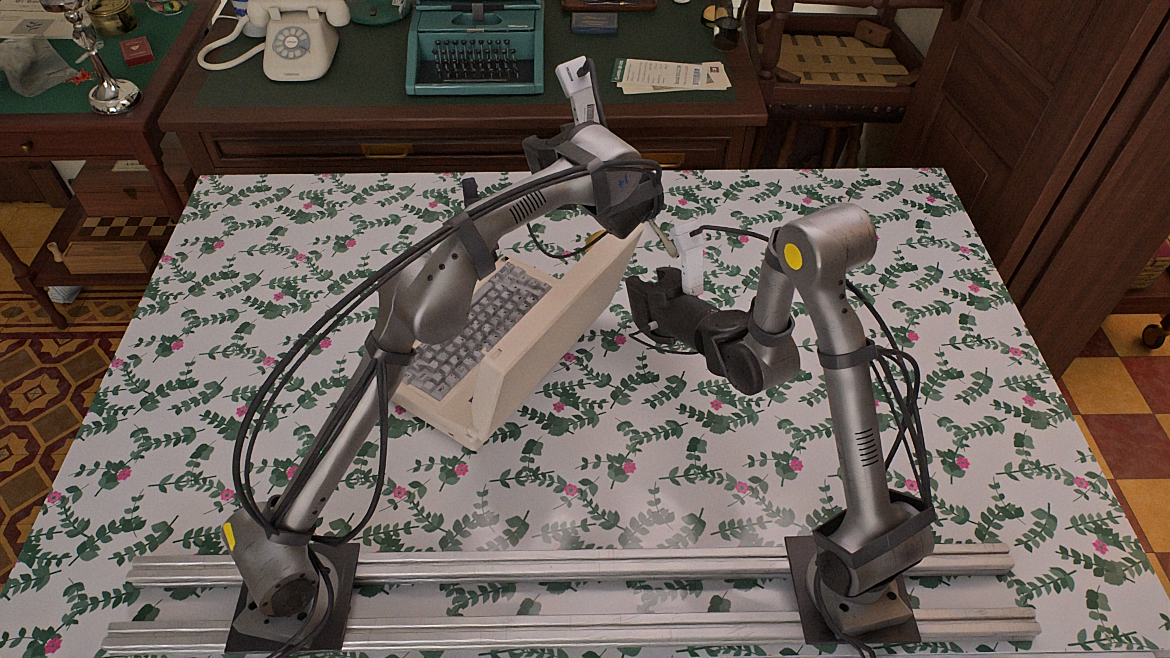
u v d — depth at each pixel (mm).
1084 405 2104
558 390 1180
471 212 719
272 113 1672
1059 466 1093
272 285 1325
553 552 977
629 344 1239
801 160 2422
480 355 1165
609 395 1174
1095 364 2196
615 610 960
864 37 2035
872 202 1467
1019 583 982
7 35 1952
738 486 1073
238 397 1172
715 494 1065
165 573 959
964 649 929
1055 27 1338
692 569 963
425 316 723
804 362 1215
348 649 919
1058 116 1357
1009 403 1164
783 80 1819
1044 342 1754
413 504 1055
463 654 925
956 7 1575
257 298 1305
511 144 1741
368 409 778
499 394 952
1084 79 1291
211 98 1709
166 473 1086
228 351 1230
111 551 1011
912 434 805
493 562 974
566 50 1841
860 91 1788
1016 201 1488
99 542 1019
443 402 1116
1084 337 1743
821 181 1509
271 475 1084
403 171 1793
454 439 1117
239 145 1733
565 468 1091
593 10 1960
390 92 1724
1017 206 1488
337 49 1844
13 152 1809
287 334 1253
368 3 1930
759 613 927
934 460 1100
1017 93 1446
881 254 1375
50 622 950
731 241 1397
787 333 887
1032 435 1127
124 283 2133
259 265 1357
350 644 907
